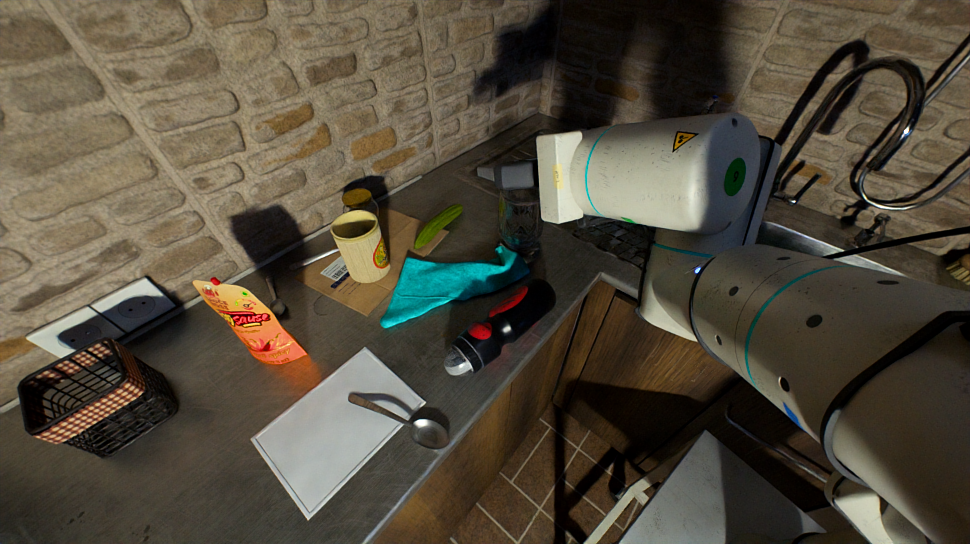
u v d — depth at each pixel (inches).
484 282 29.41
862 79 30.72
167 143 22.30
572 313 34.06
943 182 31.13
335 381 23.88
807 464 29.81
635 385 39.10
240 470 20.15
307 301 28.49
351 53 28.53
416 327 27.04
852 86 31.39
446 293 28.71
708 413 34.11
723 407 32.35
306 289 29.33
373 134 33.75
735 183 11.11
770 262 9.77
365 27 28.27
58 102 18.05
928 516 5.05
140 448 20.78
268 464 20.35
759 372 8.64
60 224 20.32
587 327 38.63
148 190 22.81
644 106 43.91
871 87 30.74
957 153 29.52
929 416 5.02
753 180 11.68
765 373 8.38
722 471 27.69
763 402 29.07
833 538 17.39
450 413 22.67
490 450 35.81
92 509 18.65
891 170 32.76
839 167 35.28
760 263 9.99
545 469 52.73
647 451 45.65
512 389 30.06
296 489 19.54
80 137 19.24
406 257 31.87
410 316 27.29
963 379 4.87
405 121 35.84
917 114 23.24
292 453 20.78
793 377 7.44
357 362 24.88
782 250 10.46
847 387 6.15
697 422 35.93
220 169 25.28
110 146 20.41
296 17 24.47
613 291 32.90
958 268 31.71
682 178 10.56
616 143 12.88
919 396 5.18
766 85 35.17
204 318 27.15
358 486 19.77
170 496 19.18
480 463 35.09
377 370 24.50
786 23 31.71
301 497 19.29
